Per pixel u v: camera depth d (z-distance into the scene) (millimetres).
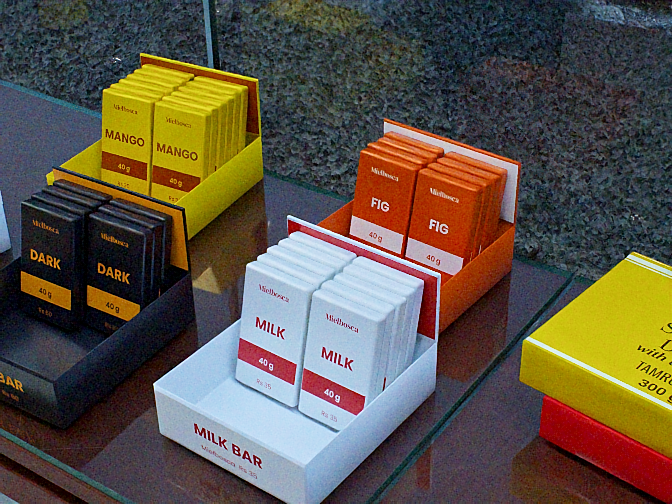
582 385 826
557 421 856
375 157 1033
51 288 983
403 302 848
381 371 858
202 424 842
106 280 964
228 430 824
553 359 835
